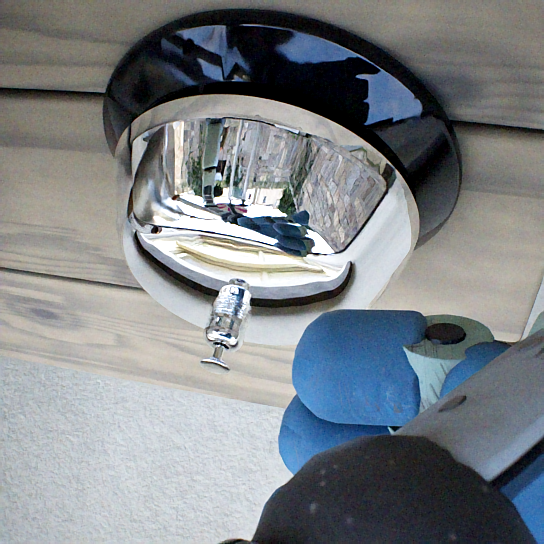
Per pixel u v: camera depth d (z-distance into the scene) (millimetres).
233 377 294
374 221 135
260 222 127
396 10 124
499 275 187
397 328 88
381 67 131
